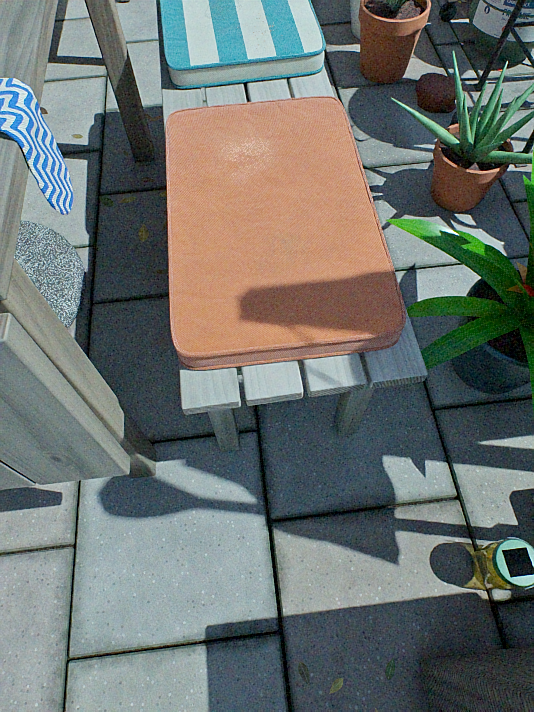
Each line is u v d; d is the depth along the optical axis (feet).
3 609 3.027
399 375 2.107
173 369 3.803
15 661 2.892
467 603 2.975
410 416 3.566
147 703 2.777
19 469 2.021
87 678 2.842
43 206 4.684
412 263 4.240
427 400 3.623
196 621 2.968
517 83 5.403
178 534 3.213
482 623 2.923
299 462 3.423
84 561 3.148
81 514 3.290
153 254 4.364
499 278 3.063
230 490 3.342
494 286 3.011
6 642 2.941
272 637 2.918
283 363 2.150
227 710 2.752
